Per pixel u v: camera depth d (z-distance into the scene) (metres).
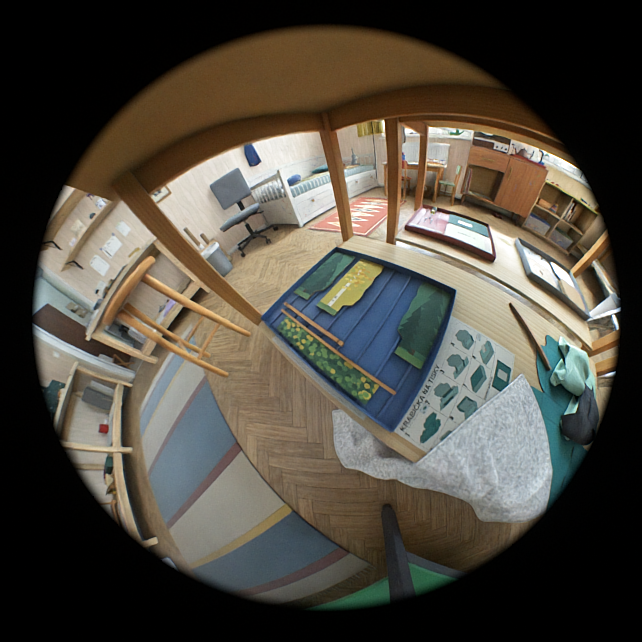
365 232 0.985
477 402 0.191
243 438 0.433
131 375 0.897
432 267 0.419
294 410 0.470
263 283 0.947
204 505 0.224
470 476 0.108
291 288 0.494
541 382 0.121
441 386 0.242
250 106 0.086
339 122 0.209
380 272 0.442
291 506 0.257
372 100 0.119
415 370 0.276
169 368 0.774
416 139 0.893
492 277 0.336
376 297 0.400
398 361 0.298
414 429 0.214
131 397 0.754
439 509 0.147
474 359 0.241
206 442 0.427
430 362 0.265
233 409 0.513
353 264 0.510
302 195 1.136
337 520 0.209
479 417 0.171
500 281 0.315
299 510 0.245
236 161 0.943
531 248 0.300
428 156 0.969
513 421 0.124
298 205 1.176
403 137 0.341
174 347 0.370
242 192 1.097
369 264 0.475
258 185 1.112
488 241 0.389
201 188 0.881
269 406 0.495
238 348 0.694
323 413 0.444
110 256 0.440
